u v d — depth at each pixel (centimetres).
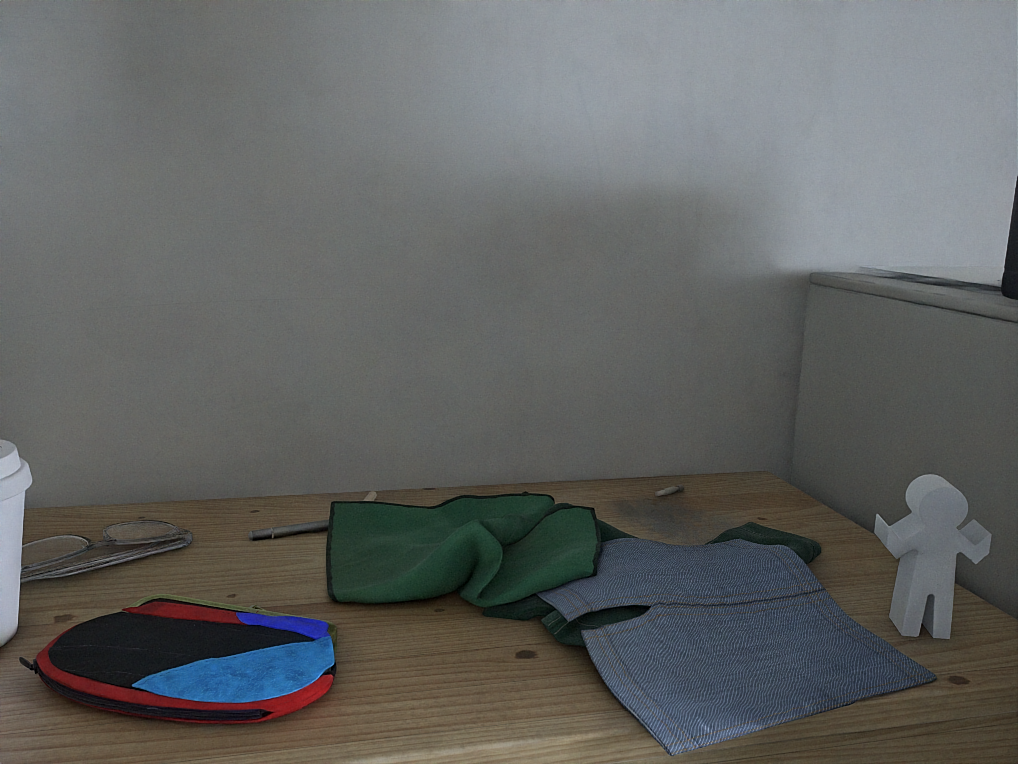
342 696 53.3
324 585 68.0
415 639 60.2
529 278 90.1
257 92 80.7
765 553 68.9
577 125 88.0
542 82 86.3
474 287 89.0
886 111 95.3
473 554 65.8
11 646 58.0
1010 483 69.2
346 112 82.8
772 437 100.5
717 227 93.6
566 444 94.9
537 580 64.1
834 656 58.8
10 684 53.6
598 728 50.8
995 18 95.9
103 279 81.0
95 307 81.3
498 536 69.3
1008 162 100.0
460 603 65.6
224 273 83.3
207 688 50.7
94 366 82.4
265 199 82.7
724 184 92.8
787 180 94.3
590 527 71.3
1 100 76.2
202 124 80.2
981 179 99.7
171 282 82.4
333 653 55.5
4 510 55.4
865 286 86.1
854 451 88.4
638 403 95.8
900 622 62.9
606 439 95.8
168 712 49.6
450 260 87.9
